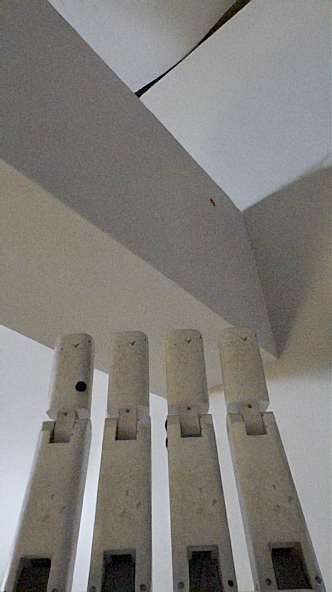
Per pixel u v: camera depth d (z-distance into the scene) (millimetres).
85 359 146
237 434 128
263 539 104
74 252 190
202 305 225
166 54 602
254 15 525
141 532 106
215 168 432
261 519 108
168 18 567
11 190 163
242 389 139
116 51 609
